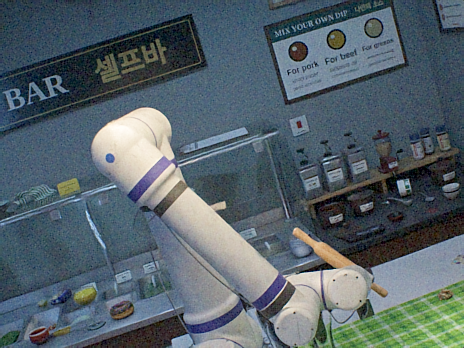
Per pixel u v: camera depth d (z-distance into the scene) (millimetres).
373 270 2669
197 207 1646
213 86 3518
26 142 3421
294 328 1642
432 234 3022
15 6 3314
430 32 3547
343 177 3479
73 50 3369
